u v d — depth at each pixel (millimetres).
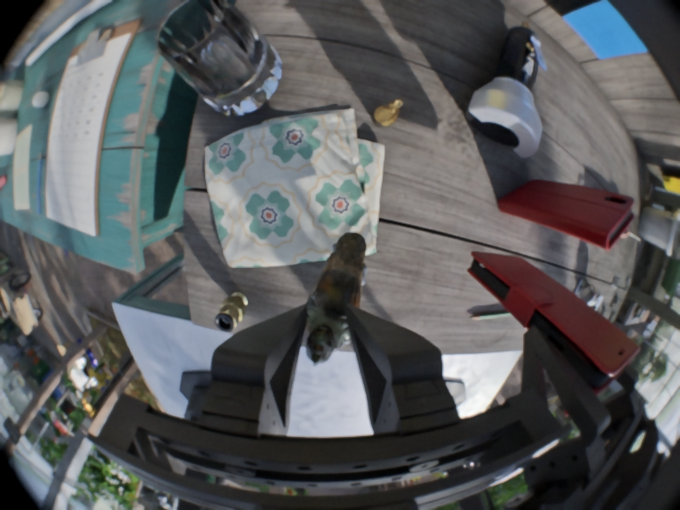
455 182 232
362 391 438
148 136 193
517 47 139
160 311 332
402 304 278
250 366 61
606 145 231
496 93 143
